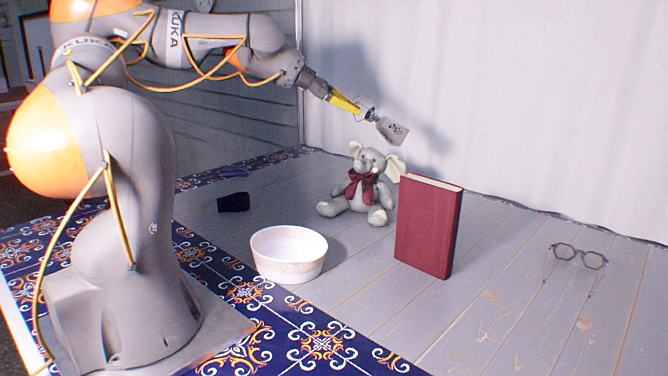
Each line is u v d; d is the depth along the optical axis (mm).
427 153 1560
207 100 2605
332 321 808
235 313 799
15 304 822
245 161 1755
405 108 1555
